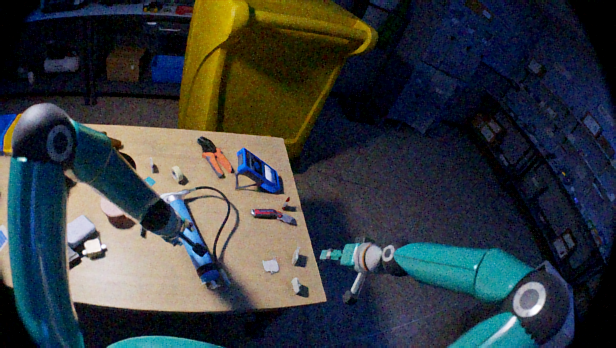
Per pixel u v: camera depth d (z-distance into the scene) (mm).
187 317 1269
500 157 3731
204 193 956
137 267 689
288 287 825
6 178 614
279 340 1354
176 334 1180
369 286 1780
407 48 2781
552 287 185
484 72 3544
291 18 1071
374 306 1681
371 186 2495
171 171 933
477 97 3939
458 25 2321
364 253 542
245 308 733
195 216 882
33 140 184
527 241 2882
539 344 175
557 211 2988
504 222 2948
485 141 3929
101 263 644
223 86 1325
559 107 2955
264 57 1305
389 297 1761
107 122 1943
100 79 2032
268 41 1238
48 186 203
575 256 2538
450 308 1827
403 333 1586
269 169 1064
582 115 2547
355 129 3063
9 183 173
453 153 3618
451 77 2892
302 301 806
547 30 2903
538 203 3314
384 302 1723
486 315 1523
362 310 1637
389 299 1750
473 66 2780
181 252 780
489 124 3938
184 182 956
